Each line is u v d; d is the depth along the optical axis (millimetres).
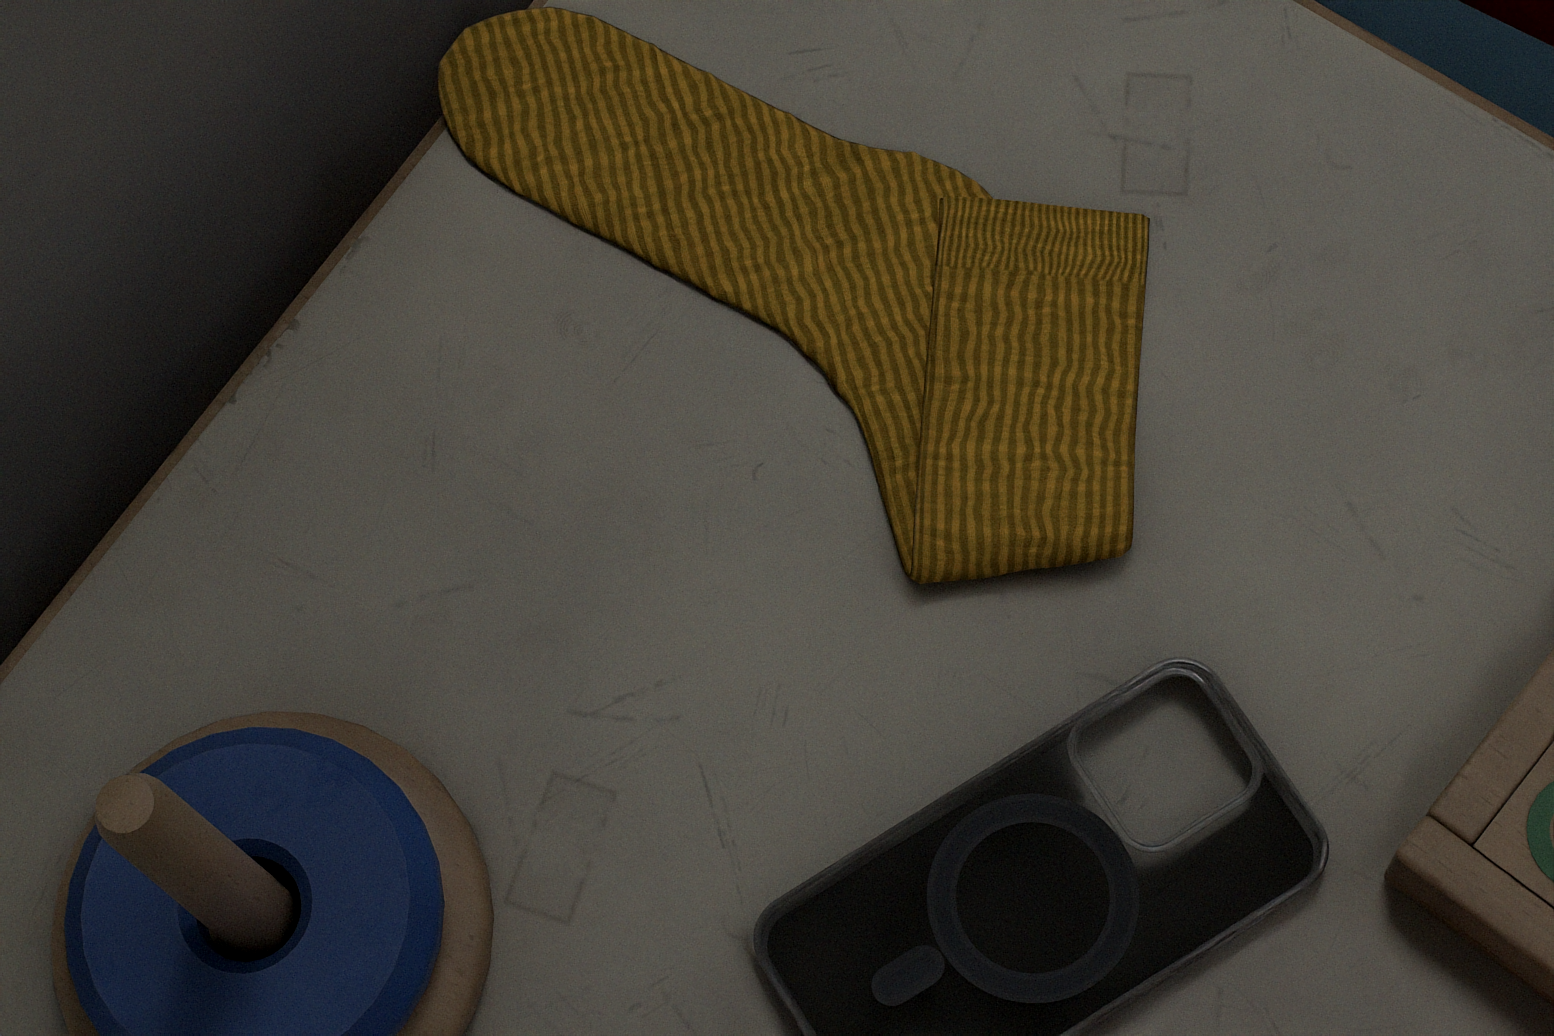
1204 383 889
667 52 938
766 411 897
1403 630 861
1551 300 889
